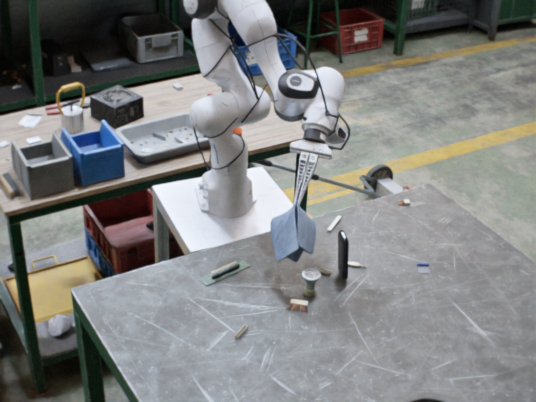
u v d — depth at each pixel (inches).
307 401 75.41
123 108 122.80
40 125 123.54
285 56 223.15
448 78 225.40
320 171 180.07
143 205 142.79
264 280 90.35
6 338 131.37
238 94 98.27
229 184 102.47
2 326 133.76
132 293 87.51
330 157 87.76
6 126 122.98
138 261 129.76
